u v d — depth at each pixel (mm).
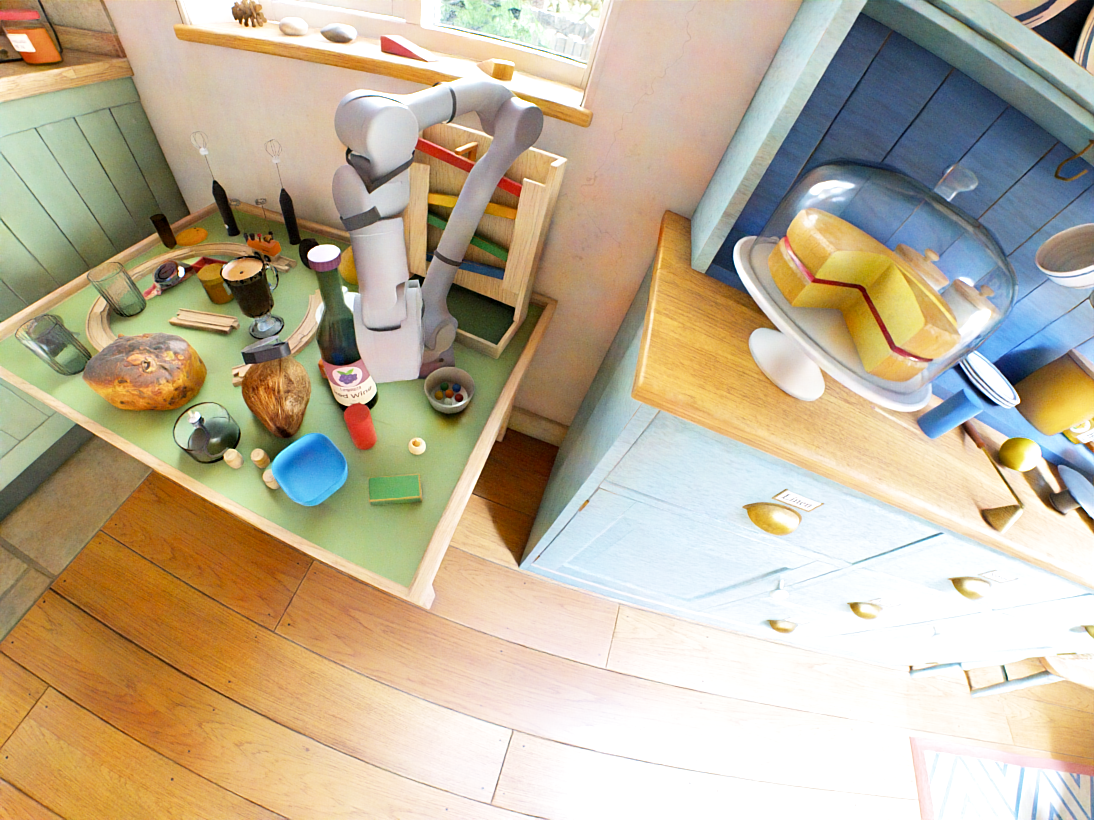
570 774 764
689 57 460
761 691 972
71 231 660
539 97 544
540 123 475
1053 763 951
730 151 507
